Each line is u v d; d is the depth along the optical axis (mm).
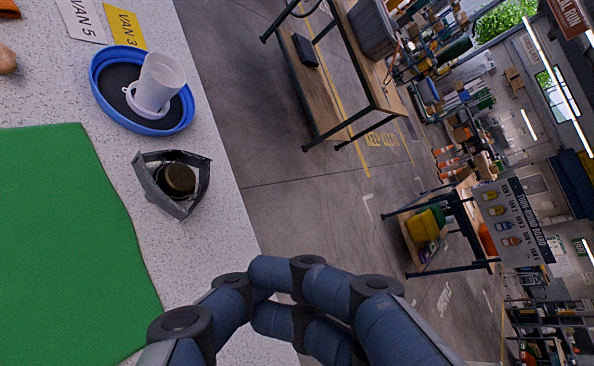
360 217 2767
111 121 451
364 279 90
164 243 447
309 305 117
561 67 8851
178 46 613
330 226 2325
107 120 447
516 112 9697
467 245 5815
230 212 564
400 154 4496
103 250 380
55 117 395
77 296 345
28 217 336
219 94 1883
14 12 396
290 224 1965
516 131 9784
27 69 390
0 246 311
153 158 453
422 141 6023
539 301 10167
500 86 9863
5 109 358
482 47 9858
